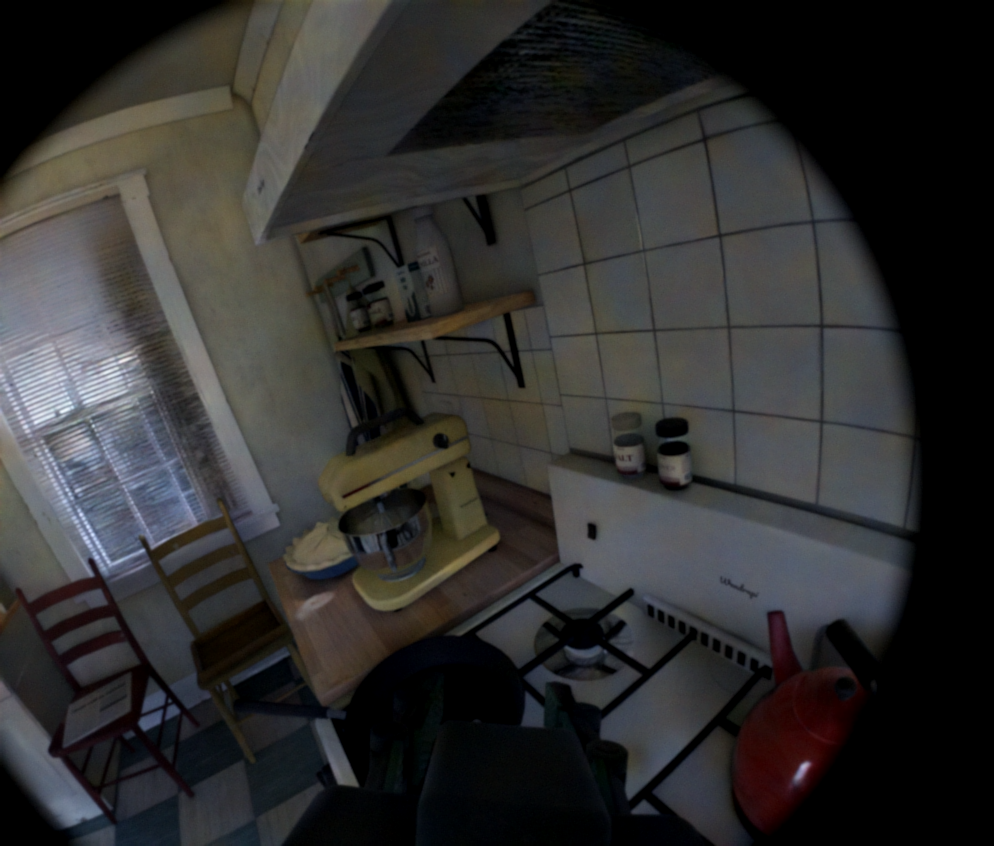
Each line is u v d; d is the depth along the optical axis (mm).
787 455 511
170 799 1622
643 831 86
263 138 368
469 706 638
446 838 65
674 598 681
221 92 1608
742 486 586
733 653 591
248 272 1862
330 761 668
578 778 74
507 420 1037
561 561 929
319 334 2053
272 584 2200
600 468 776
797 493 515
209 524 1883
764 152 389
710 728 499
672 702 581
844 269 373
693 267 524
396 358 1471
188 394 1884
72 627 1691
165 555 1805
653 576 707
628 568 755
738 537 545
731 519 547
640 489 675
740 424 553
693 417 614
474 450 1240
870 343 378
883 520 423
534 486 1050
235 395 1946
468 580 935
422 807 68
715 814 431
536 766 79
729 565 570
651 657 662
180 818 1530
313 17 214
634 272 601
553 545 961
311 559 1097
